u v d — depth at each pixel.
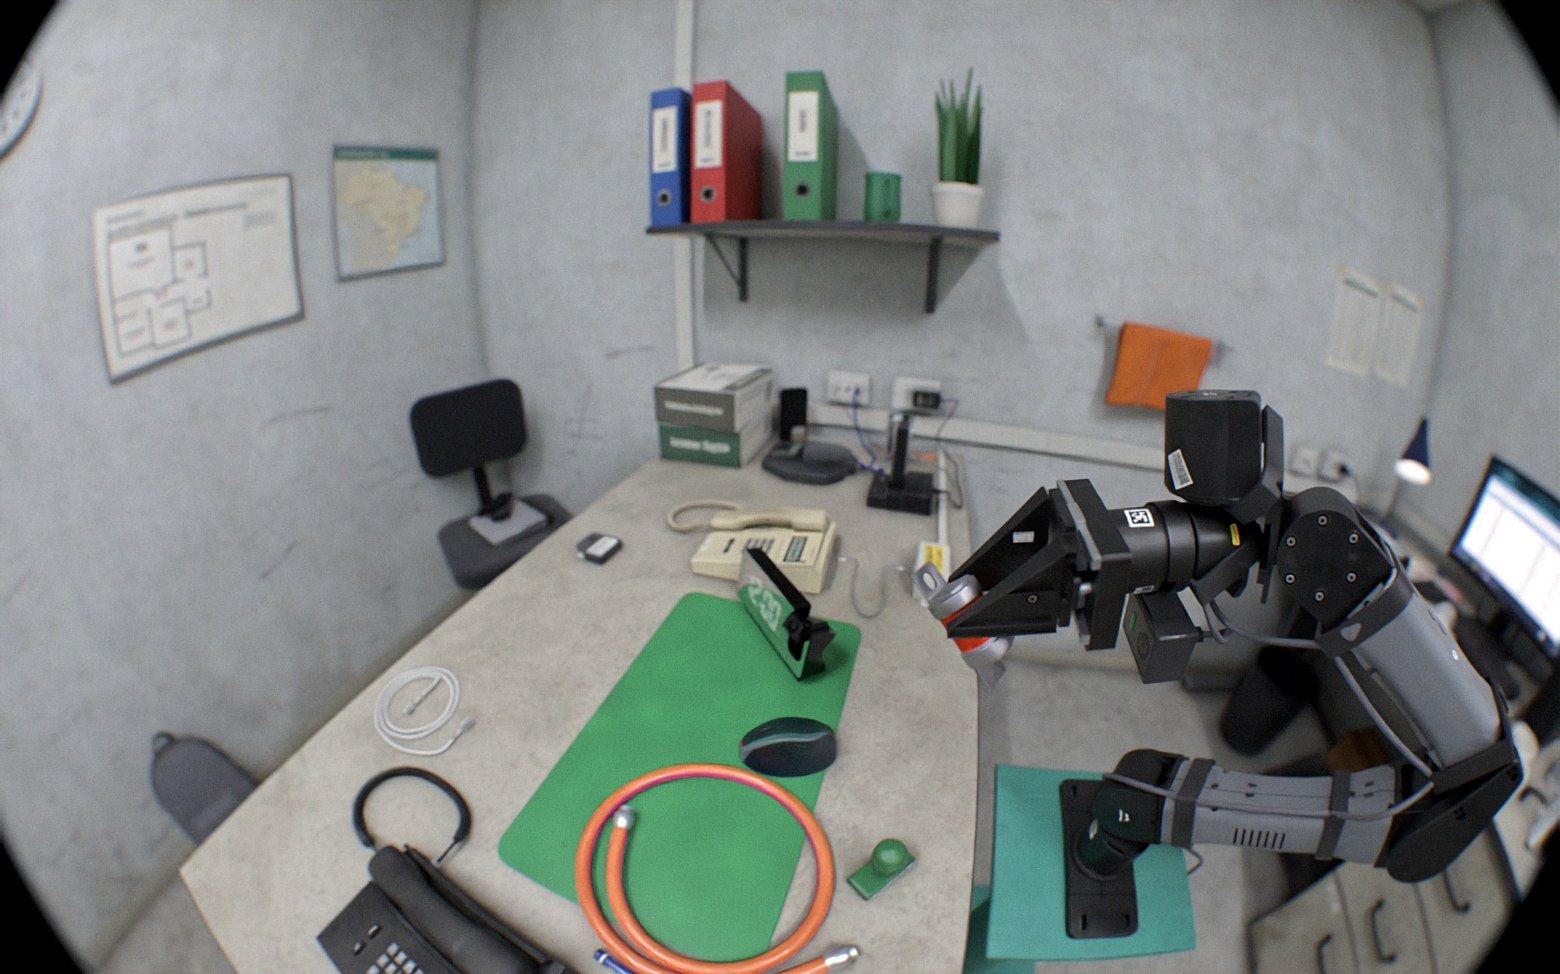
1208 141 0.736
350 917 0.196
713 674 0.569
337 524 1.116
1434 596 0.439
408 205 1.149
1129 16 0.663
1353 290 0.693
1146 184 0.850
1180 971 0.453
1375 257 0.619
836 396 1.230
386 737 0.409
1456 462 0.520
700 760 0.454
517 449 1.571
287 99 0.626
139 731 0.391
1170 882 0.273
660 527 0.892
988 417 1.218
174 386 0.574
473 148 1.305
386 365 1.231
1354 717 0.774
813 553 0.725
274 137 0.644
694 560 0.752
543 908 0.284
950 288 1.118
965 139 0.825
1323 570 0.162
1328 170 0.601
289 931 0.161
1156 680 0.255
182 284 0.536
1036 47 0.792
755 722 0.503
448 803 0.359
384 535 1.294
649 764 0.444
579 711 0.502
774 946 0.277
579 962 0.244
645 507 0.961
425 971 0.175
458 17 1.007
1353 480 0.867
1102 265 0.972
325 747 0.370
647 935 0.270
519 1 1.027
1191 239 0.860
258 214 0.687
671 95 0.838
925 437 1.293
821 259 1.182
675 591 0.721
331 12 0.596
